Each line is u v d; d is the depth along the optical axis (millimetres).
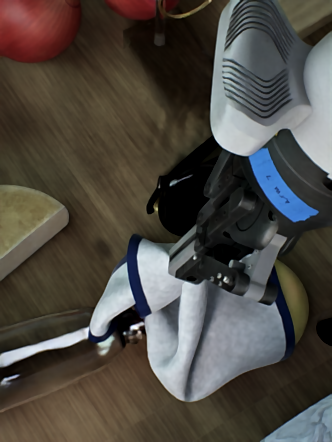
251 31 515
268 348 730
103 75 907
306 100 511
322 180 528
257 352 730
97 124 884
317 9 921
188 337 695
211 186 647
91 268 824
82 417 769
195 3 944
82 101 894
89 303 810
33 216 808
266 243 569
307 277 823
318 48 517
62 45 876
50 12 854
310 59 518
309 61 518
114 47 920
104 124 884
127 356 791
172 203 812
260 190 553
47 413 770
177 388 715
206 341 732
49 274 821
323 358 792
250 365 736
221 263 597
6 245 797
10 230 803
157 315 725
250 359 731
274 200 550
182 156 871
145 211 847
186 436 764
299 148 524
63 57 915
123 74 908
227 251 632
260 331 724
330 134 508
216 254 624
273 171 541
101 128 882
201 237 635
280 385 782
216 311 730
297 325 736
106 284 817
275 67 513
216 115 500
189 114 890
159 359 722
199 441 762
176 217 821
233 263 584
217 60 520
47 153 870
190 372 737
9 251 795
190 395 729
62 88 900
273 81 508
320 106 506
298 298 739
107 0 896
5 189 821
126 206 849
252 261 580
